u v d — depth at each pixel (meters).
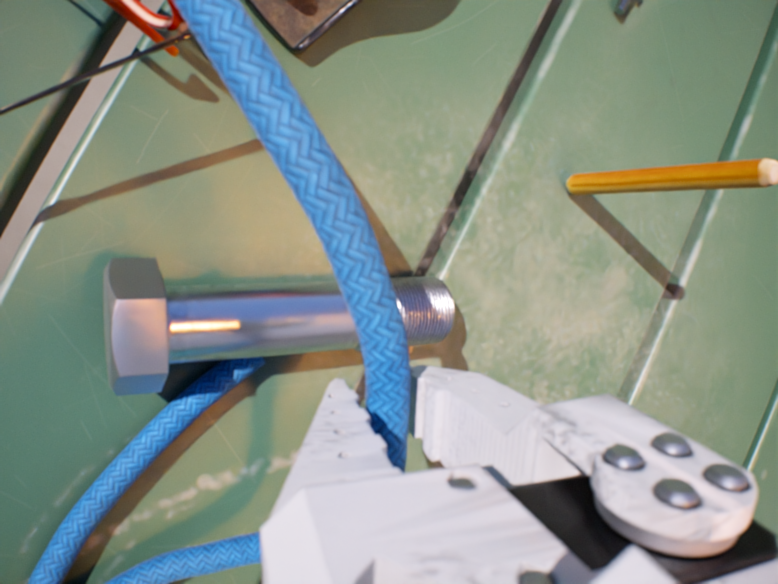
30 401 0.184
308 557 0.066
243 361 0.204
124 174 0.190
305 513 0.073
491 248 0.259
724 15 0.314
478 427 0.119
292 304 0.192
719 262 0.335
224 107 0.202
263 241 0.214
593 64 0.274
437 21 0.234
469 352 0.261
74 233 0.185
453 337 0.256
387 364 0.125
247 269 0.212
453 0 0.236
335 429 0.112
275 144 0.102
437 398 0.133
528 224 0.267
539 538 0.069
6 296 0.178
